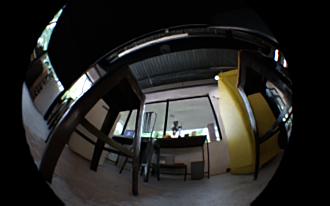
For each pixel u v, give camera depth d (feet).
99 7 0.815
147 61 11.983
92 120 3.048
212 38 5.729
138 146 1.282
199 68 11.188
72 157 1.070
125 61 8.989
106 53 1.931
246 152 1.165
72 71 2.577
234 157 2.033
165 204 0.530
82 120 0.554
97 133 0.681
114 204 0.308
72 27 0.958
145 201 0.577
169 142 5.955
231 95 2.312
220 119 6.892
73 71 2.580
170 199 0.713
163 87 14.092
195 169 3.613
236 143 2.035
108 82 0.969
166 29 1.553
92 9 0.775
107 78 0.962
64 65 2.262
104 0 0.650
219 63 9.838
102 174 1.292
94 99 0.729
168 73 12.800
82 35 1.441
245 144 1.316
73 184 0.233
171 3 0.947
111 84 1.021
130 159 6.724
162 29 1.486
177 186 1.794
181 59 10.947
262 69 0.436
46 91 2.156
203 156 5.193
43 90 1.831
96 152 1.505
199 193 0.847
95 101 0.738
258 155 0.461
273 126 0.279
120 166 6.152
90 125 0.627
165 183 2.369
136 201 0.527
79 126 2.471
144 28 1.554
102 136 0.729
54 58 1.747
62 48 1.526
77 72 2.630
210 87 10.336
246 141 1.282
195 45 6.689
